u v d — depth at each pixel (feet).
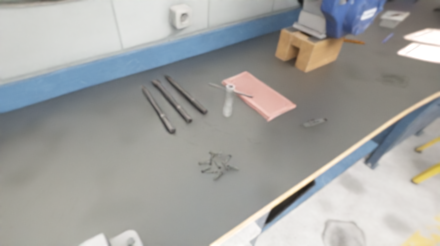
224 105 2.636
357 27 2.946
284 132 2.534
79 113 2.707
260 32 4.199
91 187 2.037
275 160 2.266
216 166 2.204
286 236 4.660
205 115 2.712
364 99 2.964
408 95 3.032
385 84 3.206
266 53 3.781
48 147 2.345
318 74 3.358
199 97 2.952
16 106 2.733
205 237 1.755
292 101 2.915
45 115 2.677
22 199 1.949
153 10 3.020
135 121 2.625
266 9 4.055
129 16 2.903
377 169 5.823
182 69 3.415
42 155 2.274
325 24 3.062
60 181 2.074
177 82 3.180
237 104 2.862
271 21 4.187
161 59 3.416
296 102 2.901
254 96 2.922
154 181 2.084
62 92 2.929
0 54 2.442
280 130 2.554
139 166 2.195
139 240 1.690
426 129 6.849
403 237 4.716
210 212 1.890
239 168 2.193
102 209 1.898
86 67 2.910
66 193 1.993
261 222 2.832
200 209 1.906
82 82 2.993
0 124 2.566
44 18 2.452
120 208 1.906
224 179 2.106
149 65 3.367
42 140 2.409
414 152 6.234
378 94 3.043
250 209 1.913
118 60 3.079
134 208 1.907
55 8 2.452
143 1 2.889
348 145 2.415
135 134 2.484
